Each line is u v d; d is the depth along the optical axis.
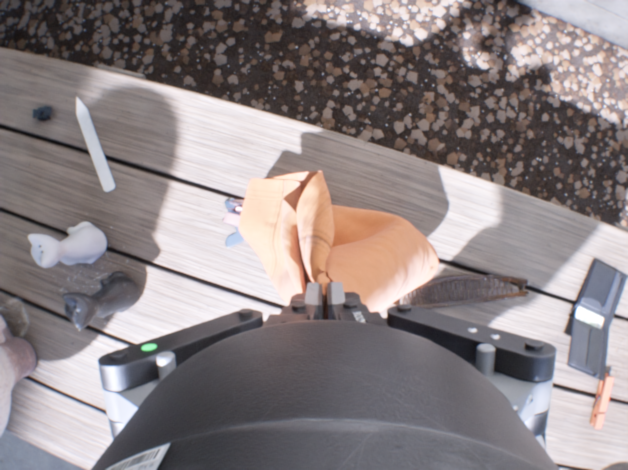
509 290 0.493
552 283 0.490
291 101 1.033
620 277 0.481
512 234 0.489
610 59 0.982
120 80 0.500
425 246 0.380
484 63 1.002
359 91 1.023
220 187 0.502
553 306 0.492
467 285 0.495
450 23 0.998
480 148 1.018
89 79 0.501
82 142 0.507
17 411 0.536
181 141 0.501
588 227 0.484
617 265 0.484
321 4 1.013
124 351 0.115
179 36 1.033
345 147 0.492
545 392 0.105
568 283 0.489
